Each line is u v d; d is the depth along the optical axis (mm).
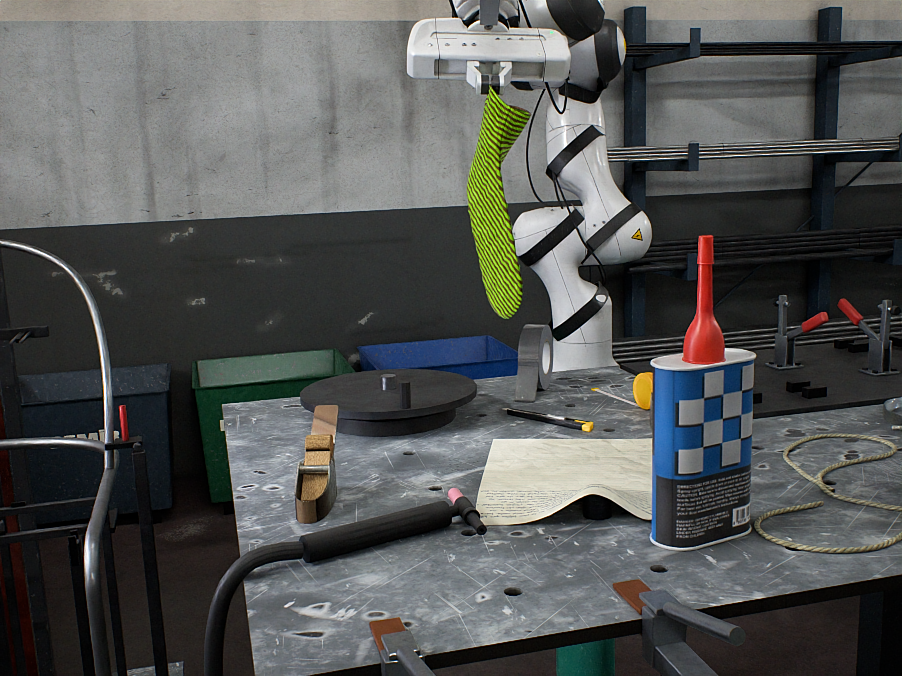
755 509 924
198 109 3489
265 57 3516
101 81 3388
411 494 1001
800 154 3573
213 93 3492
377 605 755
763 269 4216
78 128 3397
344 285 3747
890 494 950
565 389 1418
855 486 976
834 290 4331
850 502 933
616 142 3930
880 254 3743
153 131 3463
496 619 725
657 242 3797
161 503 3235
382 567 825
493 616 730
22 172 3376
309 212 3660
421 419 1220
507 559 832
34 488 3113
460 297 3879
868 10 4118
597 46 1648
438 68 1170
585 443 1150
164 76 3439
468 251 3852
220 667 810
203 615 2578
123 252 3512
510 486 1012
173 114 3470
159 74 3433
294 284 3695
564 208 1732
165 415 3171
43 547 3085
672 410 814
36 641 1786
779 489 975
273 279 3671
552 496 975
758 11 3987
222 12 3450
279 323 3708
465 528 904
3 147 3346
